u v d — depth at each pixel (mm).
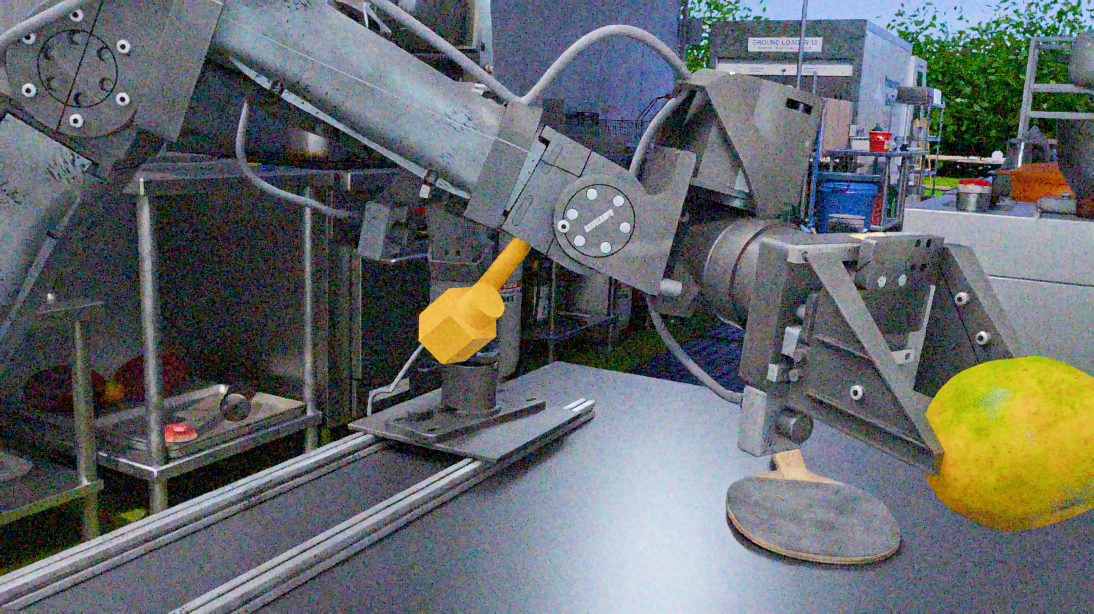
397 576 746
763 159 490
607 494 929
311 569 735
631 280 492
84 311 2108
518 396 1116
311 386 2690
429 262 951
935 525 888
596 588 740
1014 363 384
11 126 447
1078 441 356
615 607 713
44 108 436
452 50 462
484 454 948
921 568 798
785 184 501
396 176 562
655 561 791
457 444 973
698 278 510
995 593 760
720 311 503
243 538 801
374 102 469
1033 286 1816
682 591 742
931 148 27876
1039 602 748
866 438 406
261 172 2429
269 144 3305
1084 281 1774
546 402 1223
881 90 12446
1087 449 356
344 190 2621
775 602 730
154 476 2247
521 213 489
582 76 5627
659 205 486
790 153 498
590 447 1061
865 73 11484
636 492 937
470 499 902
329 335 2738
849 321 395
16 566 2210
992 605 740
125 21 433
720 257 493
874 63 11869
